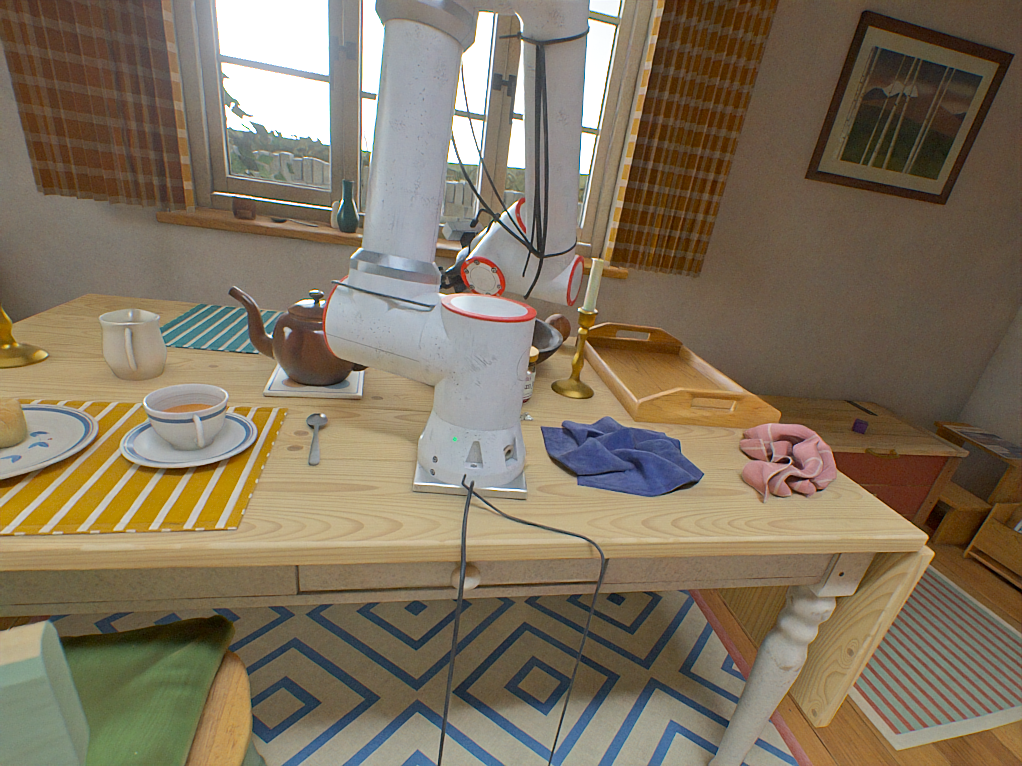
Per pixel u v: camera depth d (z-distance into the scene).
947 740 1.284
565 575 0.678
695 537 0.625
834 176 1.735
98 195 1.279
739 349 1.993
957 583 1.900
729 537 0.636
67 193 1.268
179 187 1.327
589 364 1.187
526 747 1.105
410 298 0.606
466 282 0.830
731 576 0.746
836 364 2.120
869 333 2.082
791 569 0.766
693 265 1.685
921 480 1.869
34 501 0.507
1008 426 2.198
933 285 2.040
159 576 0.556
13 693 0.207
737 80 1.452
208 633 0.679
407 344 0.594
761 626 1.032
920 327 2.122
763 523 0.676
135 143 1.250
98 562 0.476
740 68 1.440
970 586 1.895
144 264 1.465
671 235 1.628
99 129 1.217
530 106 0.598
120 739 0.533
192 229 1.450
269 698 1.117
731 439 0.914
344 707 1.124
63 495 0.521
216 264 1.501
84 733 0.250
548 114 0.593
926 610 1.723
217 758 0.597
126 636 0.643
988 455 2.267
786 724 1.252
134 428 0.622
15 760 0.220
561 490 0.676
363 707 1.130
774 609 0.999
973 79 1.691
